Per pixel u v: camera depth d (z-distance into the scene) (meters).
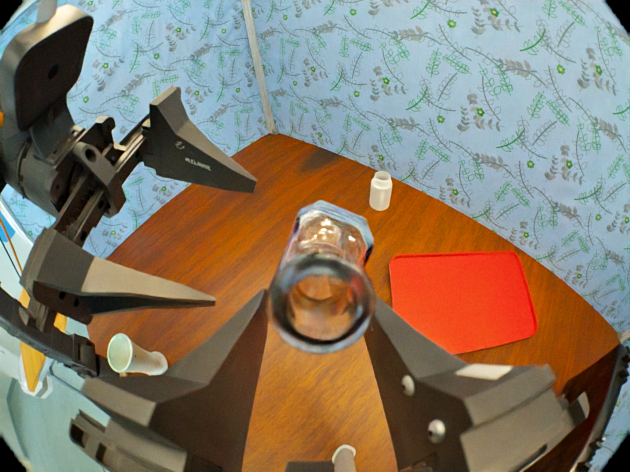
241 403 0.067
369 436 0.271
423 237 0.494
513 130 0.307
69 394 0.818
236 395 0.065
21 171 0.052
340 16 0.374
